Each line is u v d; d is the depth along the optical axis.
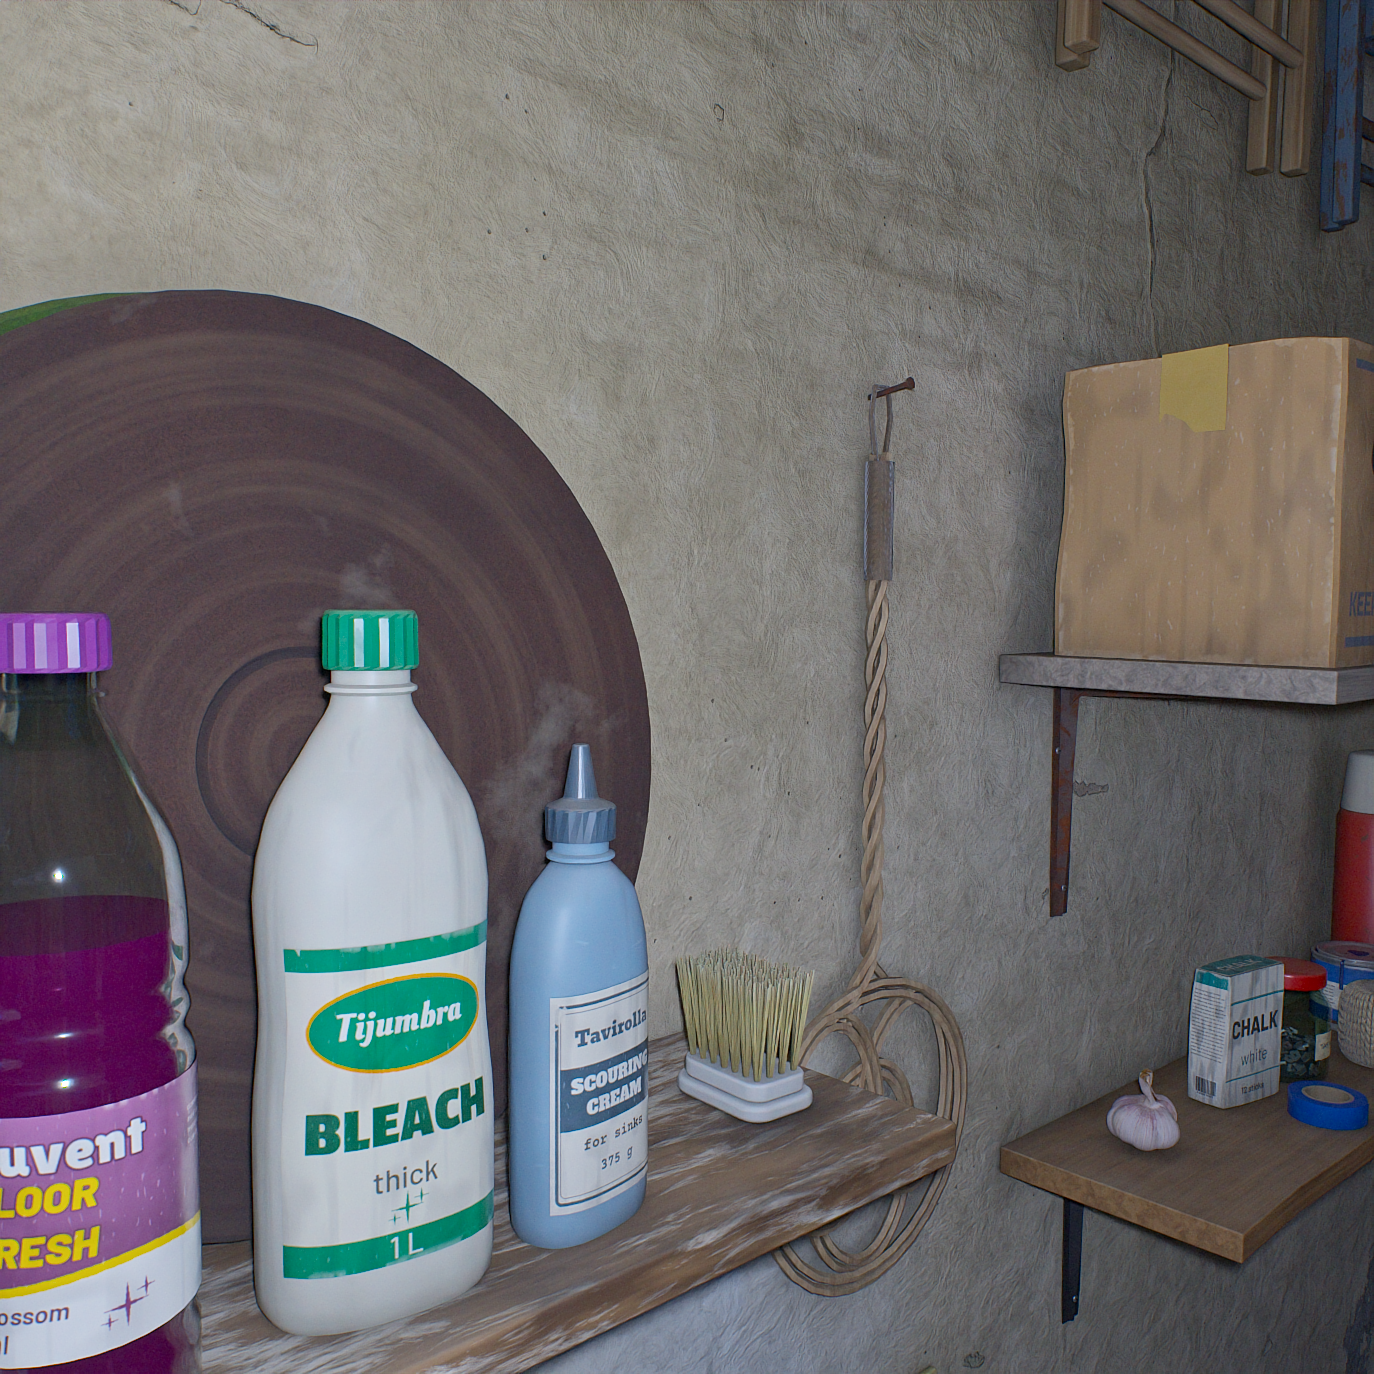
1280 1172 1.025
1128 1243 1.233
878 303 0.901
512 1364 0.490
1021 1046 1.085
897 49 0.897
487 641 0.624
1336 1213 1.588
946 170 0.942
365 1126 0.476
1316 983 1.204
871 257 0.892
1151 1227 0.975
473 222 0.678
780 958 0.876
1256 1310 1.444
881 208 0.896
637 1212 0.577
